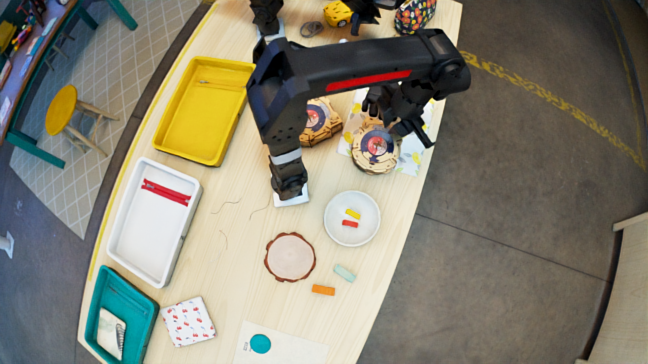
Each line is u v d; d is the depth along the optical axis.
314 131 0.778
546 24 1.747
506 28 1.755
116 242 0.798
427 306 1.433
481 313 1.388
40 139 1.959
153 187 0.829
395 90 0.618
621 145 1.468
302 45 0.817
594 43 1.680
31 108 2.093
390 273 0.731
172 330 0.730
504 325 1.353
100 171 1.783
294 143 0.507
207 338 0.719
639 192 1.363
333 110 0.800
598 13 1.762
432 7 0.829
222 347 0.723
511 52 1.706
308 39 0.902
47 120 1.383
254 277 0.759
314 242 0.766
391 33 0.883
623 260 1.117
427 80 0.457
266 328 0.726
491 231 1.481
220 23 0.958
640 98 1.515
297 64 0.360
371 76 0.401
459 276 1.449
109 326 0.740
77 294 1.609
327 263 0.752
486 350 1.333
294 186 0.665
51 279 1.654
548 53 1.685
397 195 0.772
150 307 0.758
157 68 1.923
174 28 1.996
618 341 0.826
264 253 0.771
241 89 0.875
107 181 1.764
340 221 0.766
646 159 1.399
